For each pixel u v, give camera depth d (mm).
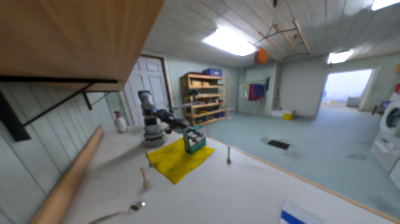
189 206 285
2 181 191
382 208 808
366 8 1250
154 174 406
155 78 2383
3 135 215
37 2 57
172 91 2598
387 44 2407
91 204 302
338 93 6245
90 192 341
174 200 303
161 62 2406
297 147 1700
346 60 3716
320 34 1812
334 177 1105
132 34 91
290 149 1653
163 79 2502
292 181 347
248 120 3384
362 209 259
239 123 3112
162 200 304
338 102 6338
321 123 2783
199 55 2552
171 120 381
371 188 969
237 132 2437
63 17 68
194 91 786
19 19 68
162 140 642
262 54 1488
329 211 258
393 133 1073
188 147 518
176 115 2789
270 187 329
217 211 270
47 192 269
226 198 302
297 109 3694
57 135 370
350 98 4733
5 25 73
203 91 3263
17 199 205
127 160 502
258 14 1267
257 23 1436
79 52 121
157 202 299
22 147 243
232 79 4146
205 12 1196
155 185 356
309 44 2207
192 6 1106
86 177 406
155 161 483
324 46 2352
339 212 255
